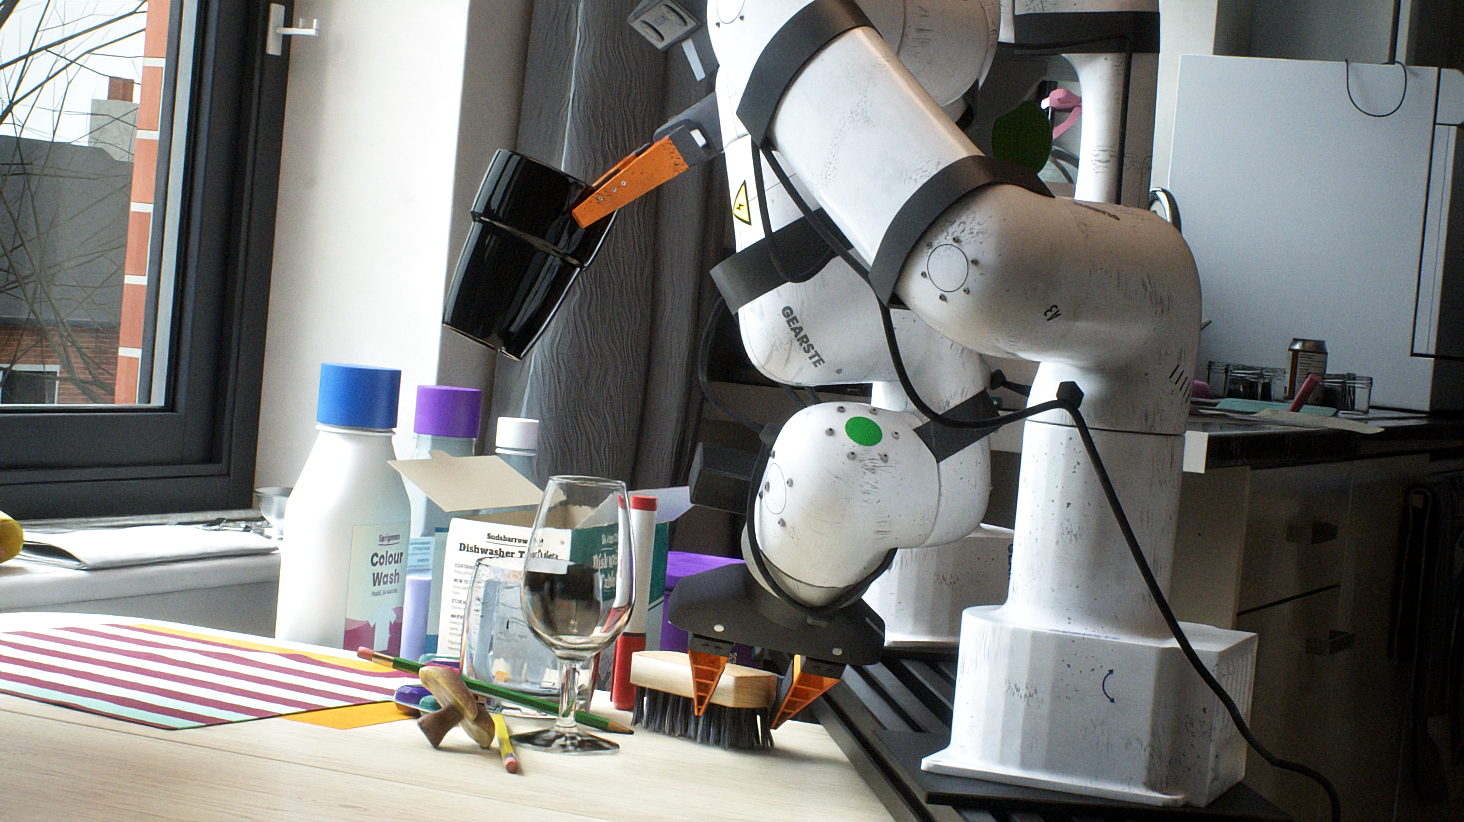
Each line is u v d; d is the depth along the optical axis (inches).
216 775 56.25
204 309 108.25
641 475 110.53
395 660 66.70
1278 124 191.86
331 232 109.94
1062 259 51.09
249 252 109.45
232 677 68.85
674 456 110.58
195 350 107.98
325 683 69.27
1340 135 190.14
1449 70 187.22
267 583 98.58
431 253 108.11
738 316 61.02
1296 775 147.23
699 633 62.77
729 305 60.76
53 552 90.29
